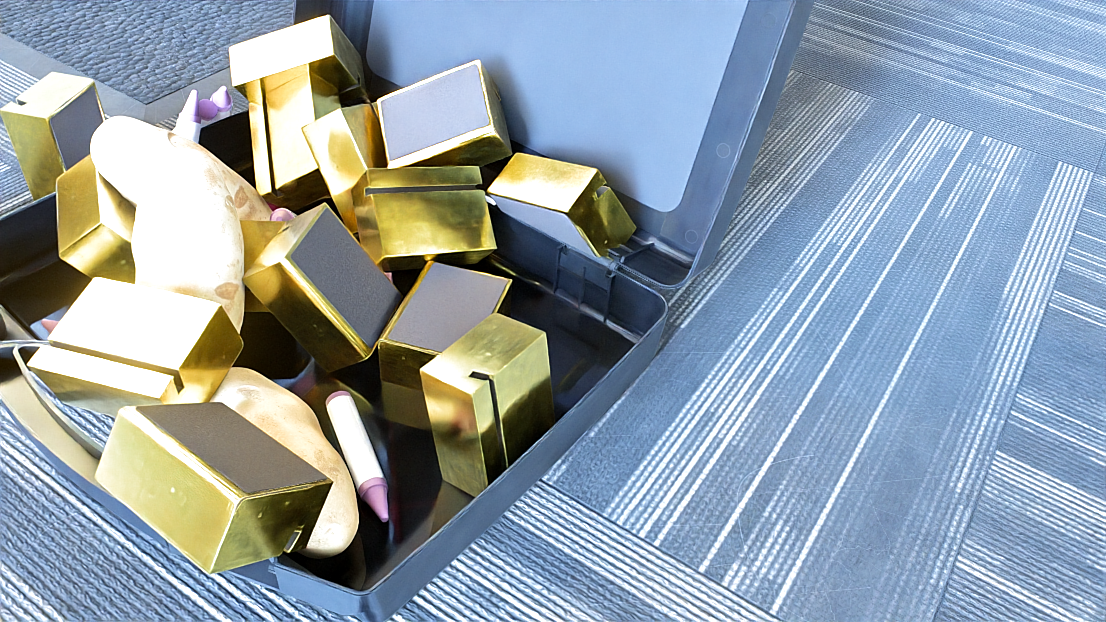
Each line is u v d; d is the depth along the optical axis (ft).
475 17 2.207
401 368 1.844
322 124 2.062
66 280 2.055
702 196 1.987
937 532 1.705
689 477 1.764
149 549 1.564
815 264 2.307
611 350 2.006
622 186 2.094
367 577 1.544
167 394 1.468
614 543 1.639
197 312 1.556
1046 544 1.701
